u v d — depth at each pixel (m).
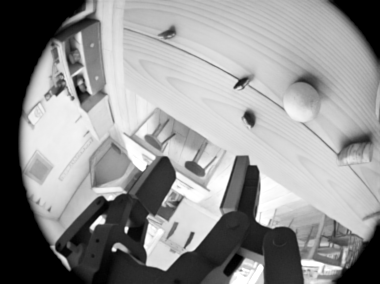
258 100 0.263
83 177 3.221
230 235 0.055
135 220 0.086
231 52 0.223
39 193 1.734
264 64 0.213
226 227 0.059
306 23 0.137
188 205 3.787
